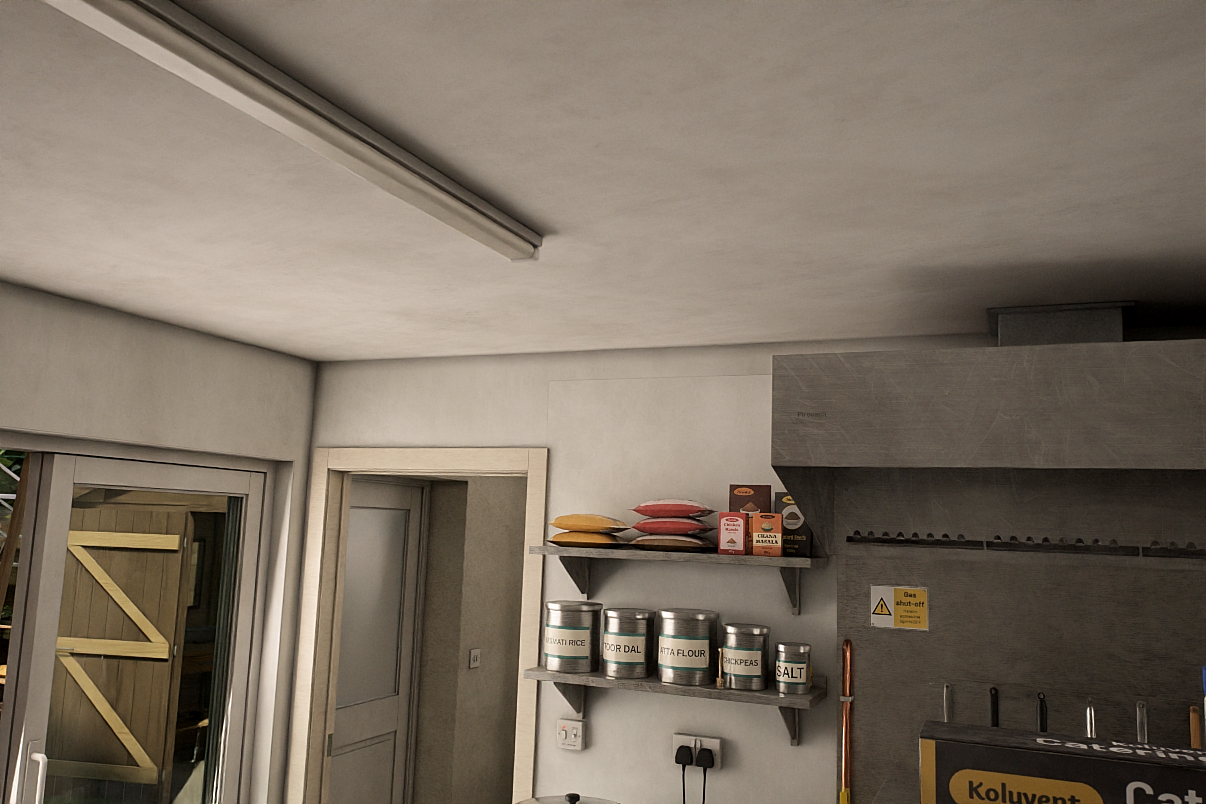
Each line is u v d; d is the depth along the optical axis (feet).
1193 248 6.266
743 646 8.893
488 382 11.147
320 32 3.901
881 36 3.768
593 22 3.745
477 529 15.690
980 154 4.878
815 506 8.450
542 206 5.923
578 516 9.787
